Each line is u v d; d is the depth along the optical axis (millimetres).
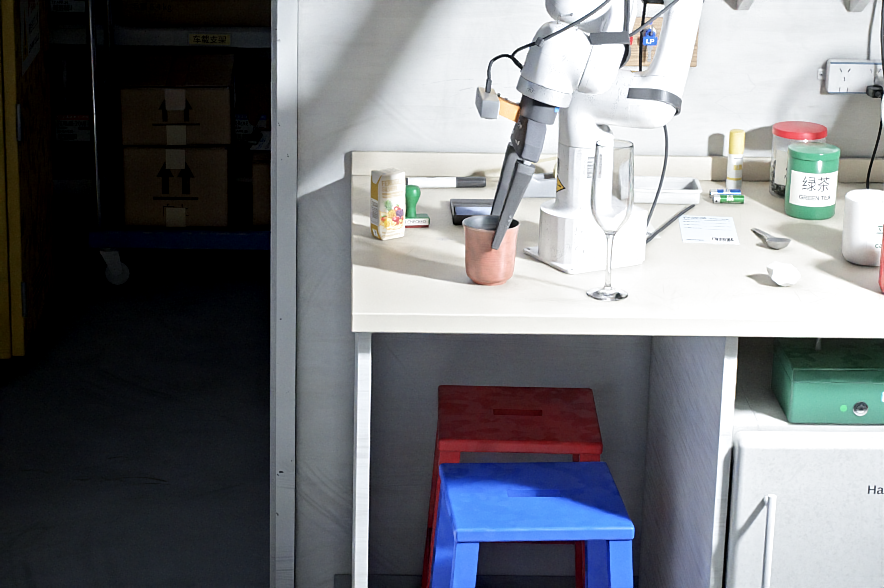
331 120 3758
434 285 3199
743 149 3732
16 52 4913
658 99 3192
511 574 4012
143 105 5667
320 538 3977
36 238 5269
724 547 3233
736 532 3206
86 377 5176
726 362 3150
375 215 3402
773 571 3224
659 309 3119
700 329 3097
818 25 3743
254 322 5586
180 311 5654
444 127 3769
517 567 4008
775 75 3765
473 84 3749
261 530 4374
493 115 3111
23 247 5057
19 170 4980
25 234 5086
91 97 5646
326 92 3744
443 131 3771
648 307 3127
